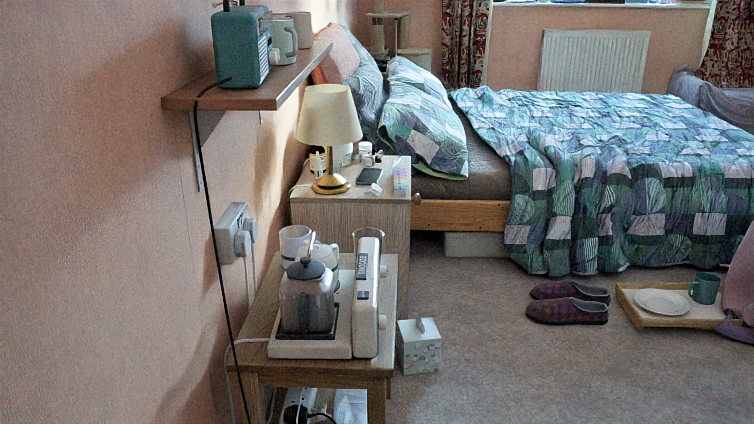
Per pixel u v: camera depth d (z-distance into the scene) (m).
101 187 0.753
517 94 3.489
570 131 2.770
